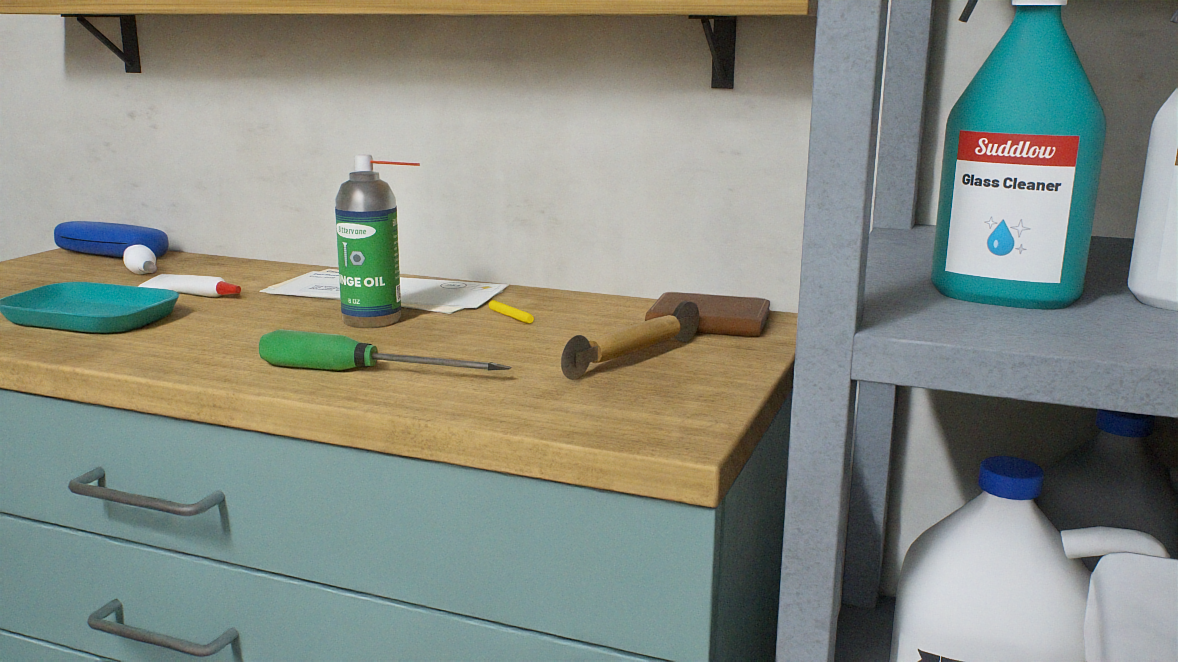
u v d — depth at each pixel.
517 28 1.137
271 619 0.913
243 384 0.873
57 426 0.948
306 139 1.270
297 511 0.871
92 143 1.392
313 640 0.902
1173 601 0.453
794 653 0.733
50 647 1.032
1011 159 0.700
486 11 1.026
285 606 0.903
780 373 0.909
